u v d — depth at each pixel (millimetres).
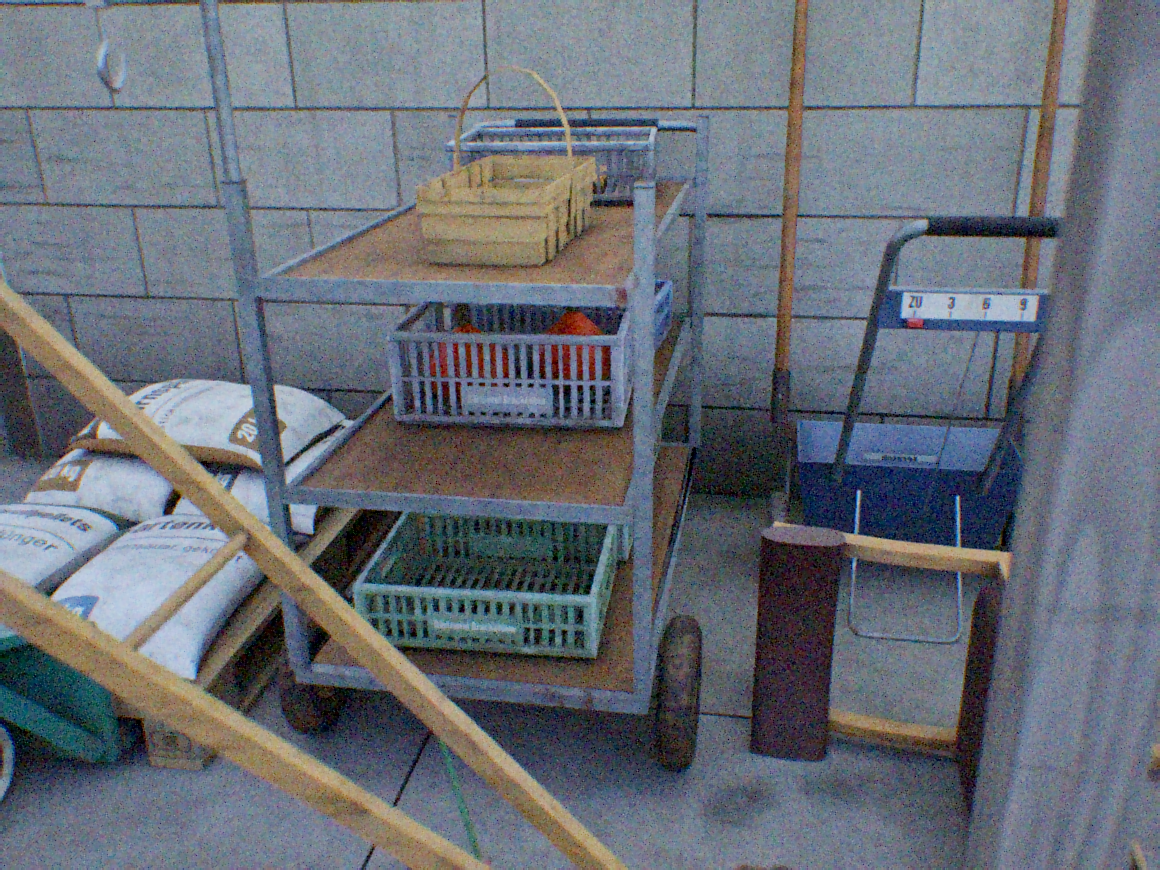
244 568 2020
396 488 1587
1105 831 840
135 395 2523
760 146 2486
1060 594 773
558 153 2283
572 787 1762
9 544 2060
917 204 2475
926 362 2606
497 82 2537
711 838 1648
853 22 2357
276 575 1249
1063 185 2407
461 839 1654
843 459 2126
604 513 1495
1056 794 835
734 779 1774
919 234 1511
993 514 2225
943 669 2064
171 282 2885
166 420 2393
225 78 1370
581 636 1750
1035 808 843
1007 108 2373
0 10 2687
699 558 2503
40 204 2873
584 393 1775
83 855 1639
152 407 2443
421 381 1951
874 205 2492
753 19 2390
